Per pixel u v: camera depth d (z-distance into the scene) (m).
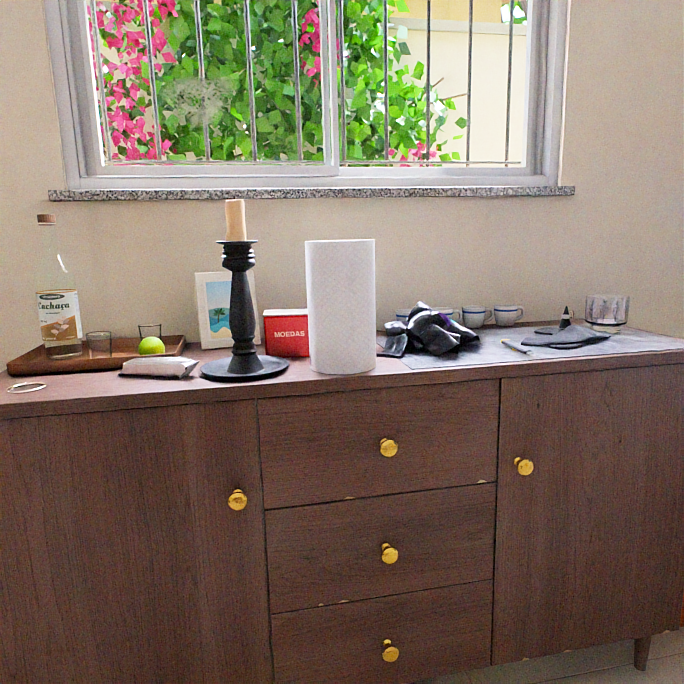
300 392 0.887
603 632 1.140
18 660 0.892
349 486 0.952
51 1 1.081
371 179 1.280
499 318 1.337
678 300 1.506
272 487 0.923
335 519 0.959
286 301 1.283
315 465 0.931
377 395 0.929
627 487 1.077
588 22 1.299
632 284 1.466
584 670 1.256
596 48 1.316
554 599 1.096
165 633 0.936
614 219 1.416
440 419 0.963
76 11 1.112
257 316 1.185
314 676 1.015
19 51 1.076
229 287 1.169
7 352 1.180
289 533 0.947
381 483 0.964
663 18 1.335
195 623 0.944
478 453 0.992
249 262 0.904
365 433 0.938
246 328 0.925
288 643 0.990
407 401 0.943
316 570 0.972
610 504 1.077
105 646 0.918
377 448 0.949
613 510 1.082
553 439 1.020
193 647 0.952
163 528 0.898
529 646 1.106
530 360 0.976
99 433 0.846
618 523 1.091
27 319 1.176
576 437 1.029
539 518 1.049
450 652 1.069
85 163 1.168
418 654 1.054
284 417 0.903
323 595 0.985
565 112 1.331
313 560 0.967
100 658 0.921
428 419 0.958
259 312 1.275
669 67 1.364
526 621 1.092
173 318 1.238
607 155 1.377
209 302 1.153
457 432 0.975
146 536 0.895
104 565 0.890
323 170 1.258
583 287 1.437
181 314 1.240
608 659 1.287
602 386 1.019
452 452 0.981
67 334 1.063
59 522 0.861
